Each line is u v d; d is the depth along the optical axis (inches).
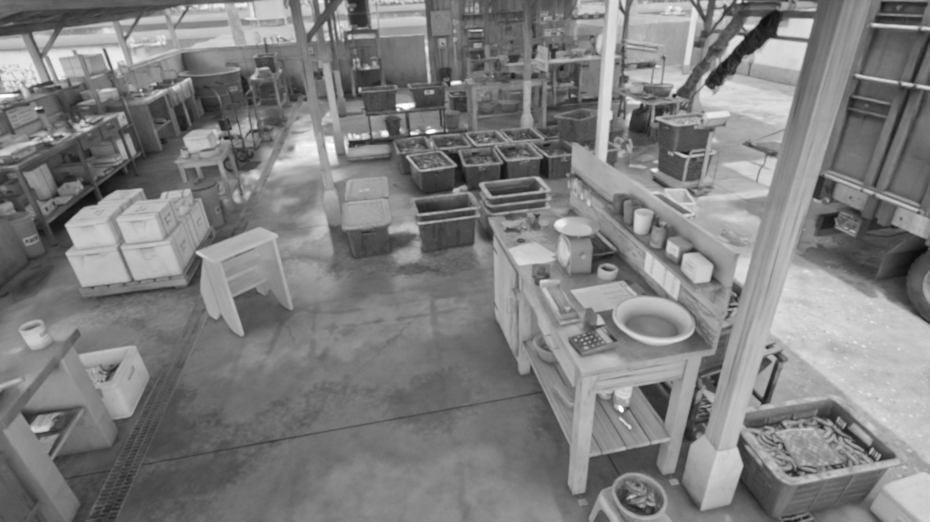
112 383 114.30
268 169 284.25
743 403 81.97
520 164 243.44
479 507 94.75
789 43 429.22
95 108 268.88
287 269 179.79
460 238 187.79
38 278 181.34
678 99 313.63
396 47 485.05
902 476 96.93
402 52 488.25
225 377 130.04
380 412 117.09
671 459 97.36
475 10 478.45
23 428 86.63
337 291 165.20
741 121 334.86
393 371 129.48
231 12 539.95
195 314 157.43
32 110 240.27
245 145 303.69
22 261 188.68
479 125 353.89
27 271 186.47
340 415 116.76
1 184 205.19
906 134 130.49
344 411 117.82
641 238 92.56
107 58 283.95
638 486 84.02
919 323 138.18
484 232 200.20
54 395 102.14
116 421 117.93
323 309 156.14
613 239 112.89
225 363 135.02
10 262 182.63
